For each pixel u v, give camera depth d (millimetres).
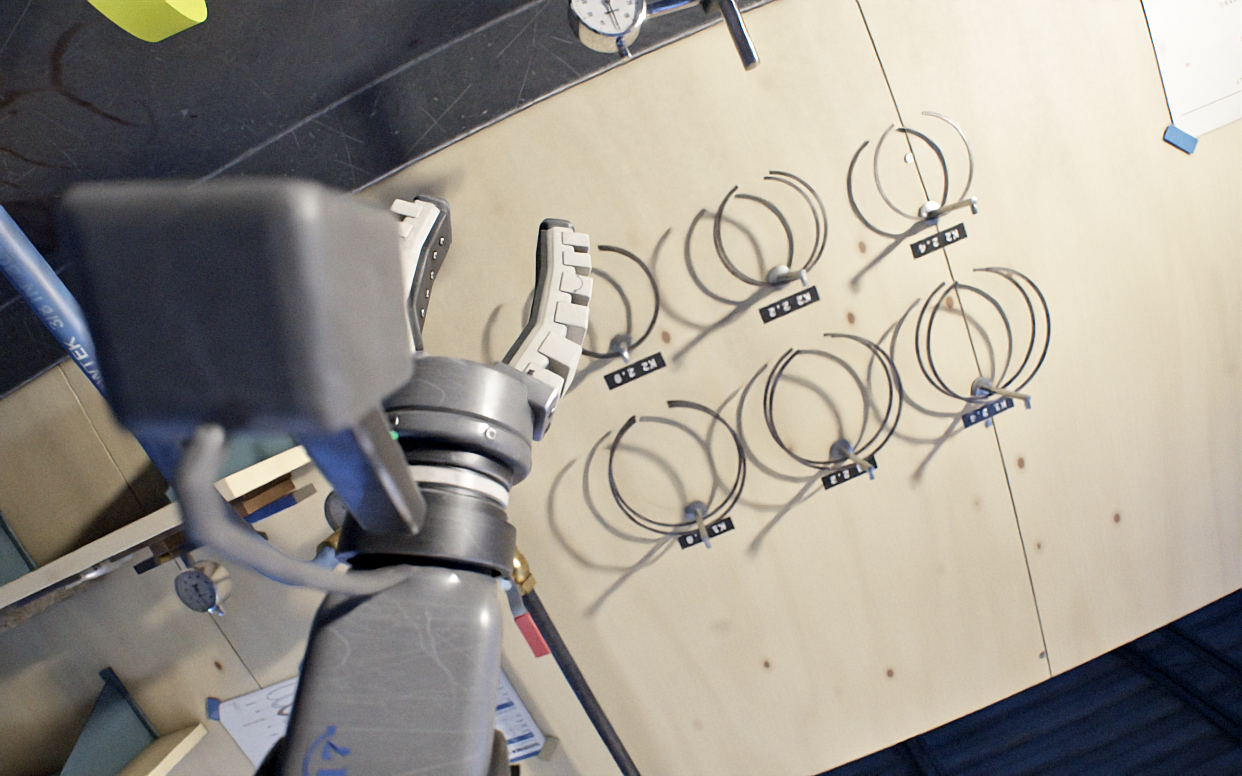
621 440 571
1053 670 642
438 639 96
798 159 514
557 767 663
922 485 585
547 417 143
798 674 635
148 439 203
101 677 636
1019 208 523
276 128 483
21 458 571
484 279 536
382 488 76
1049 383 562
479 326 545
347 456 67
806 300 542
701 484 582
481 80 488
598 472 578
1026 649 634
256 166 500
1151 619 629
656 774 666
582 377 557
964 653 633
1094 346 554
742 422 568
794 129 508
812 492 585
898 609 618
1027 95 500
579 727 649
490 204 521
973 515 594
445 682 93
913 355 555
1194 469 586
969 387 562
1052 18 484
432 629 97
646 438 571
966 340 552
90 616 616
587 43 328
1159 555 610
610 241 529
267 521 589
